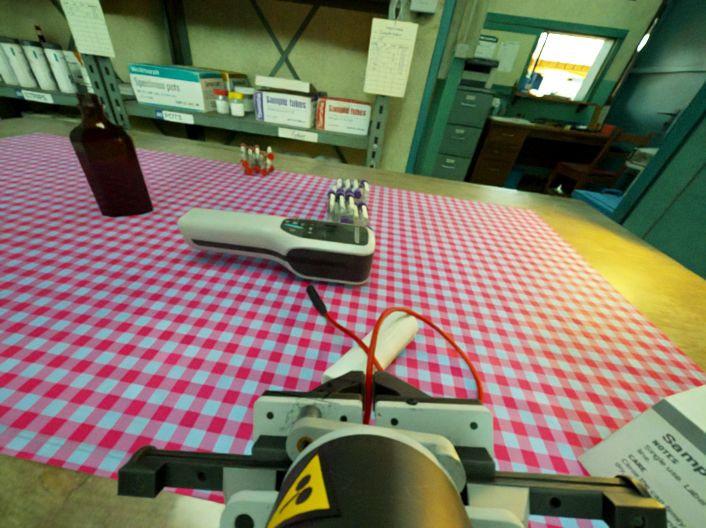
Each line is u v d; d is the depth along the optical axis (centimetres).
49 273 28.9
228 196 49.6
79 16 70.3
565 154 347.9
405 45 65.5
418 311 30.5
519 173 326.9
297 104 80.5
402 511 5.4
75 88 87.7
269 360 23.4
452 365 25.1
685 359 29.0
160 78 80.9
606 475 18.0
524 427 21.2
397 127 114.0
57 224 36.4
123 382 20.6
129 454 17.0
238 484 9.0
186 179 53.8
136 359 22.2
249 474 9.4
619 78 304.0
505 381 24.3
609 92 311.9
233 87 98.8
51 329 23.5
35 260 30.3
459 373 24.5
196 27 103.4
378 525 5.0
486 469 9.2
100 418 18.5
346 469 6.5
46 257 30.9
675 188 104.8
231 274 32.1
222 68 109.9
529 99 324.5
